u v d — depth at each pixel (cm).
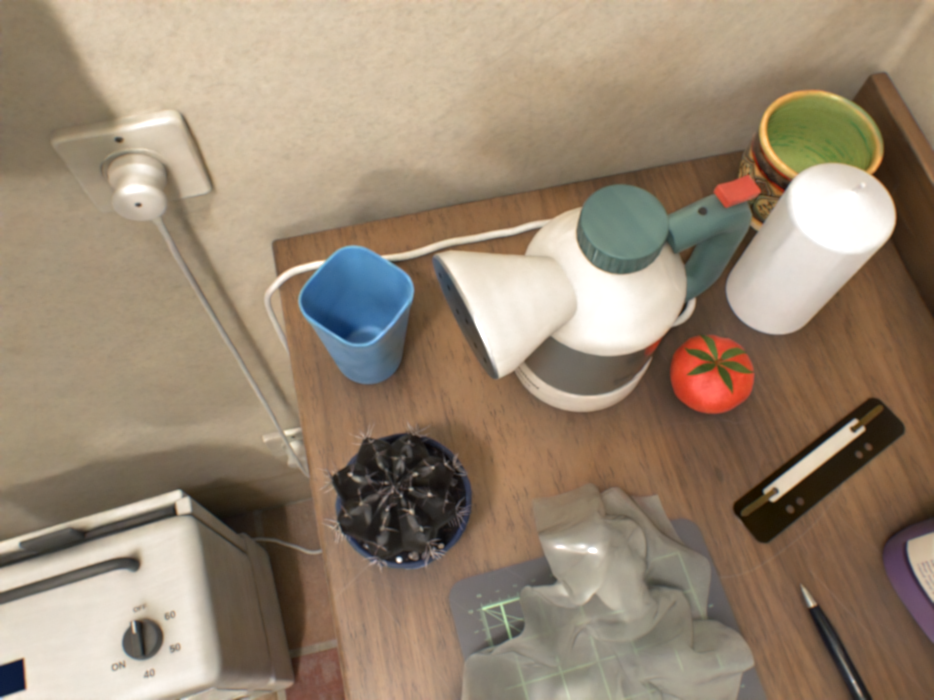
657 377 58.8
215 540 100.4
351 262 52.9
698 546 53.4
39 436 91.5
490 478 55.5
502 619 51.3
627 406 57.9
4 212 55.9
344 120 55.6
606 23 53.1
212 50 47.4
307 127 55.4
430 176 63.9
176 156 53.6
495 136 61.2
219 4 44.6
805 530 54.2
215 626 89.4
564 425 57.2
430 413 57.4
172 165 54.3
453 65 53.3
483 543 53.6
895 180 62.0
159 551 91.1
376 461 40.5
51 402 84.4
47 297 66.6
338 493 41.5
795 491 55.2
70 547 94.5
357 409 57.5
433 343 59.8
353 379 57.3
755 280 56.7
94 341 75.0
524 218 64.6
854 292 62.1
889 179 62.6
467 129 59.7
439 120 58.0
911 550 49.8
